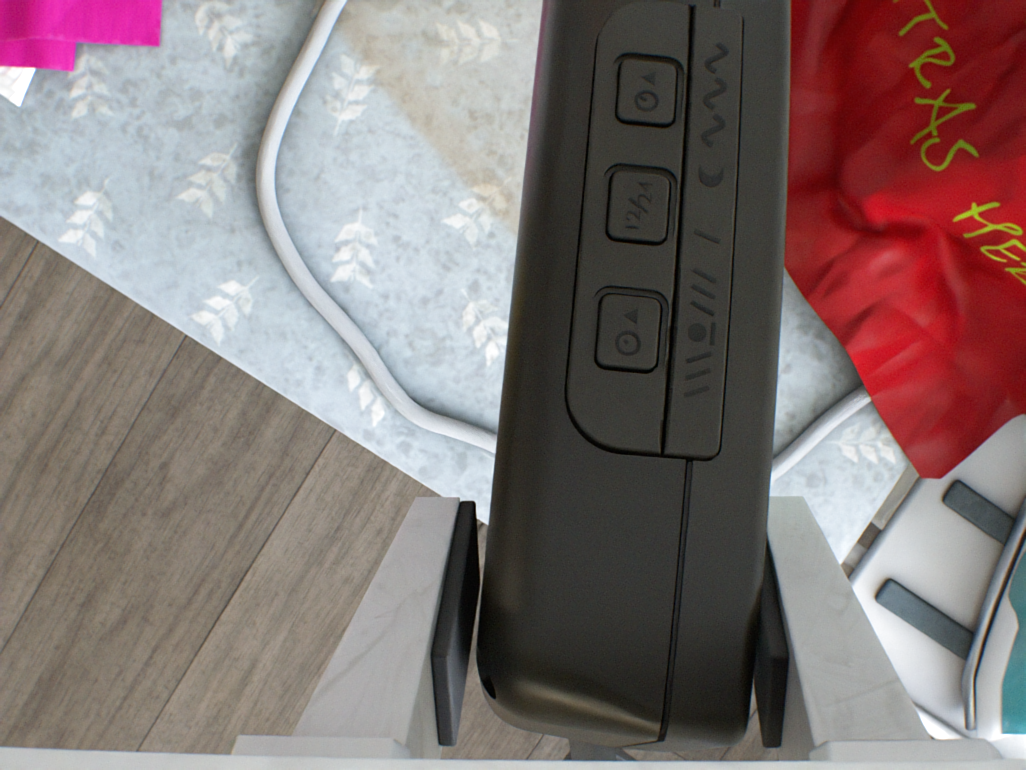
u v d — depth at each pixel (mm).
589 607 139
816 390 518
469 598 155
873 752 111
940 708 565
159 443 1429
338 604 1466
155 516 1443
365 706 124
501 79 494
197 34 488
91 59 488
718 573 139
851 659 128
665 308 142
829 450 523
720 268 142
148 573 1454
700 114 147
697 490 139
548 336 143
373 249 504
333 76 492
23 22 475
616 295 141
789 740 133
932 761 91
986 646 542
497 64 493
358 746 114
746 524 139
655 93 147
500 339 511
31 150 493
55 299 1399
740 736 139
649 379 140
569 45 152
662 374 140
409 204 501
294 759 94
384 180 500
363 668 129
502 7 490
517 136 498
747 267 143
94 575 1452
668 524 139
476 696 1489
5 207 498
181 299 505
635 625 139
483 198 502
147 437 1428
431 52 492
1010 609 530
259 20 488
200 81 491
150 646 1468
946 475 547
